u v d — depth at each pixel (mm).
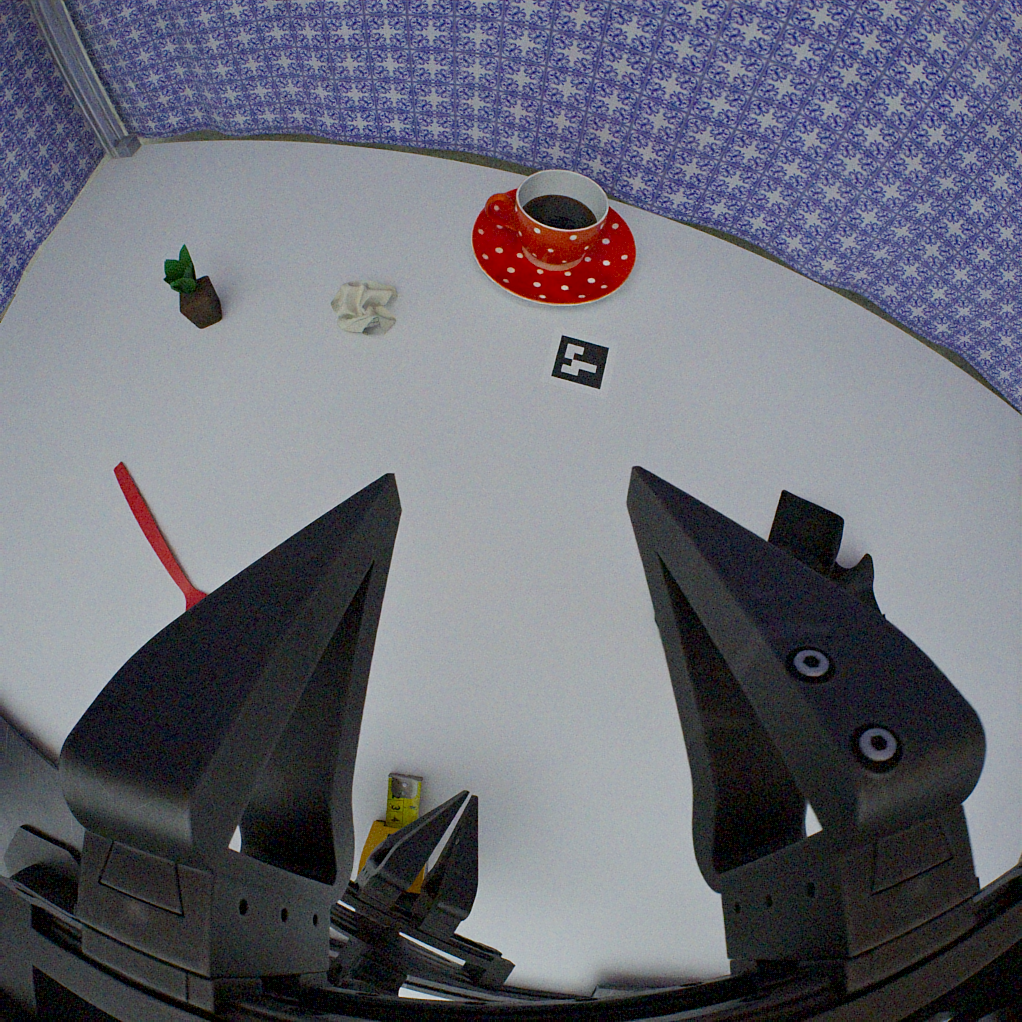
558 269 476
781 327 496
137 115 463
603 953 359
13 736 324
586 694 409
